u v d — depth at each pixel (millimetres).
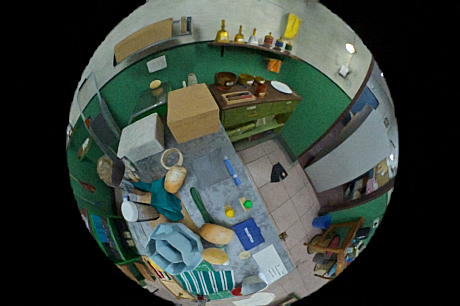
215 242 207
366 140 349
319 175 1049
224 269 177
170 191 280
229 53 574
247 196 339
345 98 429
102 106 251
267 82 885
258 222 290
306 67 659
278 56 691
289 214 968
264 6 204
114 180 162
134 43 142
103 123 329
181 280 101
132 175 205
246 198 335
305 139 1045
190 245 193
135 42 142
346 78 327
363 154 402
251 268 182
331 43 237
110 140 453
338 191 1099
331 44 245
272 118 1142
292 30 372
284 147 1451
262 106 740
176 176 297
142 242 165
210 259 156
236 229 264
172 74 536
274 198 1077
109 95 293
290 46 502
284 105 844
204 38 408
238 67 710
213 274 155
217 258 161
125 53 148
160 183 305
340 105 507
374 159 250
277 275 142
